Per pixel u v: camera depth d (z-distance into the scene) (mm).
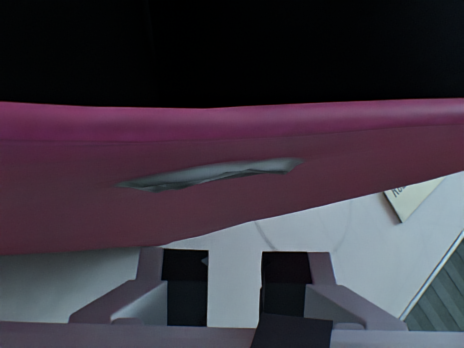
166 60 462
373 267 543
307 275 212
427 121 172
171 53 459
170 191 254
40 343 168
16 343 168
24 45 432
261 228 504
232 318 485
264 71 403
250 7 407
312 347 165
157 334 172
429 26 342
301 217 520
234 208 317
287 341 167
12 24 430
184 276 210
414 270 560
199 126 142
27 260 429
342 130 161
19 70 428
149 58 467
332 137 180
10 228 293
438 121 174
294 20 388
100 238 367
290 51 391
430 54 342
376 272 544
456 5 332
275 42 397
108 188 226
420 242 567
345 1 370
